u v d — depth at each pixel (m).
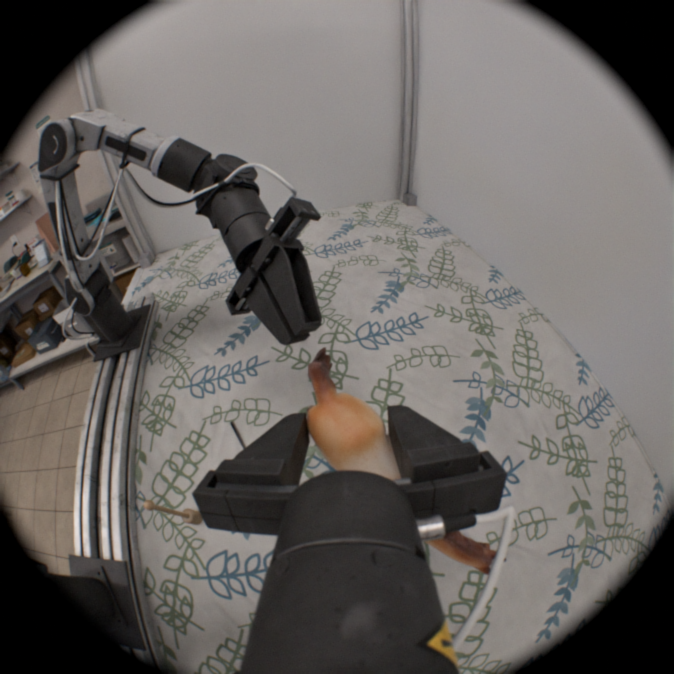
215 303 0.564
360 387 0.410
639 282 0.253
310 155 0.718
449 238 0.706
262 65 0.475
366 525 0.070
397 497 0.090
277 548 0.071
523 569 0.205
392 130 0.716
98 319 0.387
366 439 0.171
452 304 0.523
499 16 0.225
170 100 0.459
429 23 0.389
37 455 1.021
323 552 0.060
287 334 0.234
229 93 0.508
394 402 0.390
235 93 0.513
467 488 0.100
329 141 0.700
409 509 0.089
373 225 0.765
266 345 0.476
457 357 0.436
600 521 0.211
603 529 0.201
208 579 0.224
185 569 0.228
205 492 0.105
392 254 0.653
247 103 0.546
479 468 0.114
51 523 0.745
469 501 0.101
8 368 1.335
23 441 1.063
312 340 0.478
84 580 0.134
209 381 0.428
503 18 0.222
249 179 0.272
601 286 0.333
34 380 1.463
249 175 0.275
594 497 0.239
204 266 0.675
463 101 0.470
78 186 1.202
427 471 0.111
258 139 0.634
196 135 0.562
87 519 0.218
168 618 0.173
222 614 0.193
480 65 0.360
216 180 0.259
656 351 0.238
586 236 0.336
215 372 0.440
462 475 0.104
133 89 0.386
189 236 0.774
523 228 0.480
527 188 0.427
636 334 0.276
